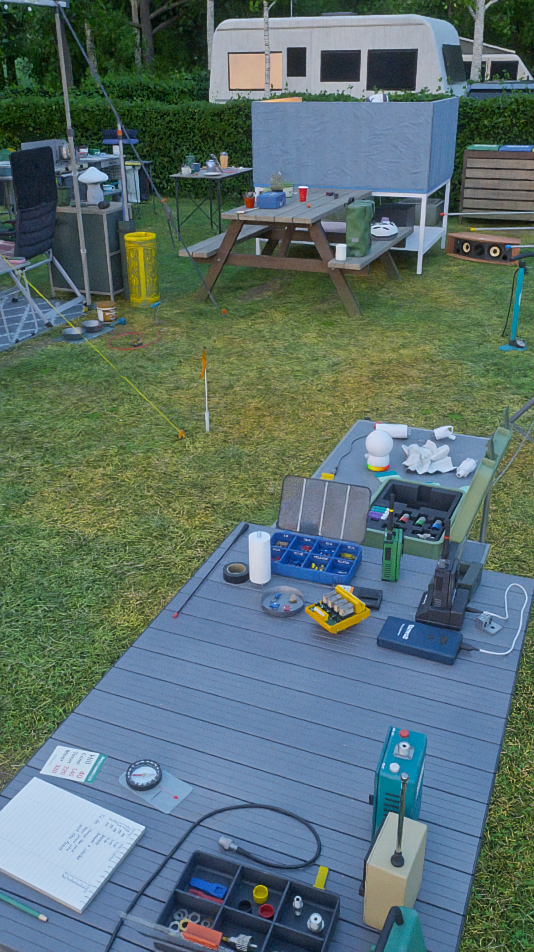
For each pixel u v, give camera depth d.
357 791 1.253
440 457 2.549
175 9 44.315
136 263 6.392
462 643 1.546
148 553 3.235
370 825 1.197
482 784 1.263
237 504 3.575
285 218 5.955
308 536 1.936
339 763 1.304
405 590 1.732
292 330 5.956
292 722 1.387
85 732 1.371
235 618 1.651
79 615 2.865
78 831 1.182
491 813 2.093
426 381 4.957
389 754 1.117
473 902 1.872
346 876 1.122
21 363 5.344
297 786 1.263
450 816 1.210
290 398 4.717
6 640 2.747
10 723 2.349
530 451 4.042
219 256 6.468
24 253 6.021
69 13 22.931
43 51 38.881
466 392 4.775
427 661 1.525
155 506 3.582
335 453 2.634
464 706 1.417
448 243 8.171
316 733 1.363
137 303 6.540
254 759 1.314
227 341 5.733
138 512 3.529
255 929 1.046
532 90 11.903
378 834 1.051
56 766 1.304
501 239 7.834
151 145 11.524
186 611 1.674
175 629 1.620
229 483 3.773
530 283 7.069
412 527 2.039
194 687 1.468
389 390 4.812
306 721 1.389
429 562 1.830
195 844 1.171
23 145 8.776
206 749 1.334
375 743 1.342
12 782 1.276
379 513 2.101
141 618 2.846
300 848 1.164
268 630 1.614
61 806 1.223
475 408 4.556
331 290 7.008
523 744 2.305
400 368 5.173
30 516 3.508
